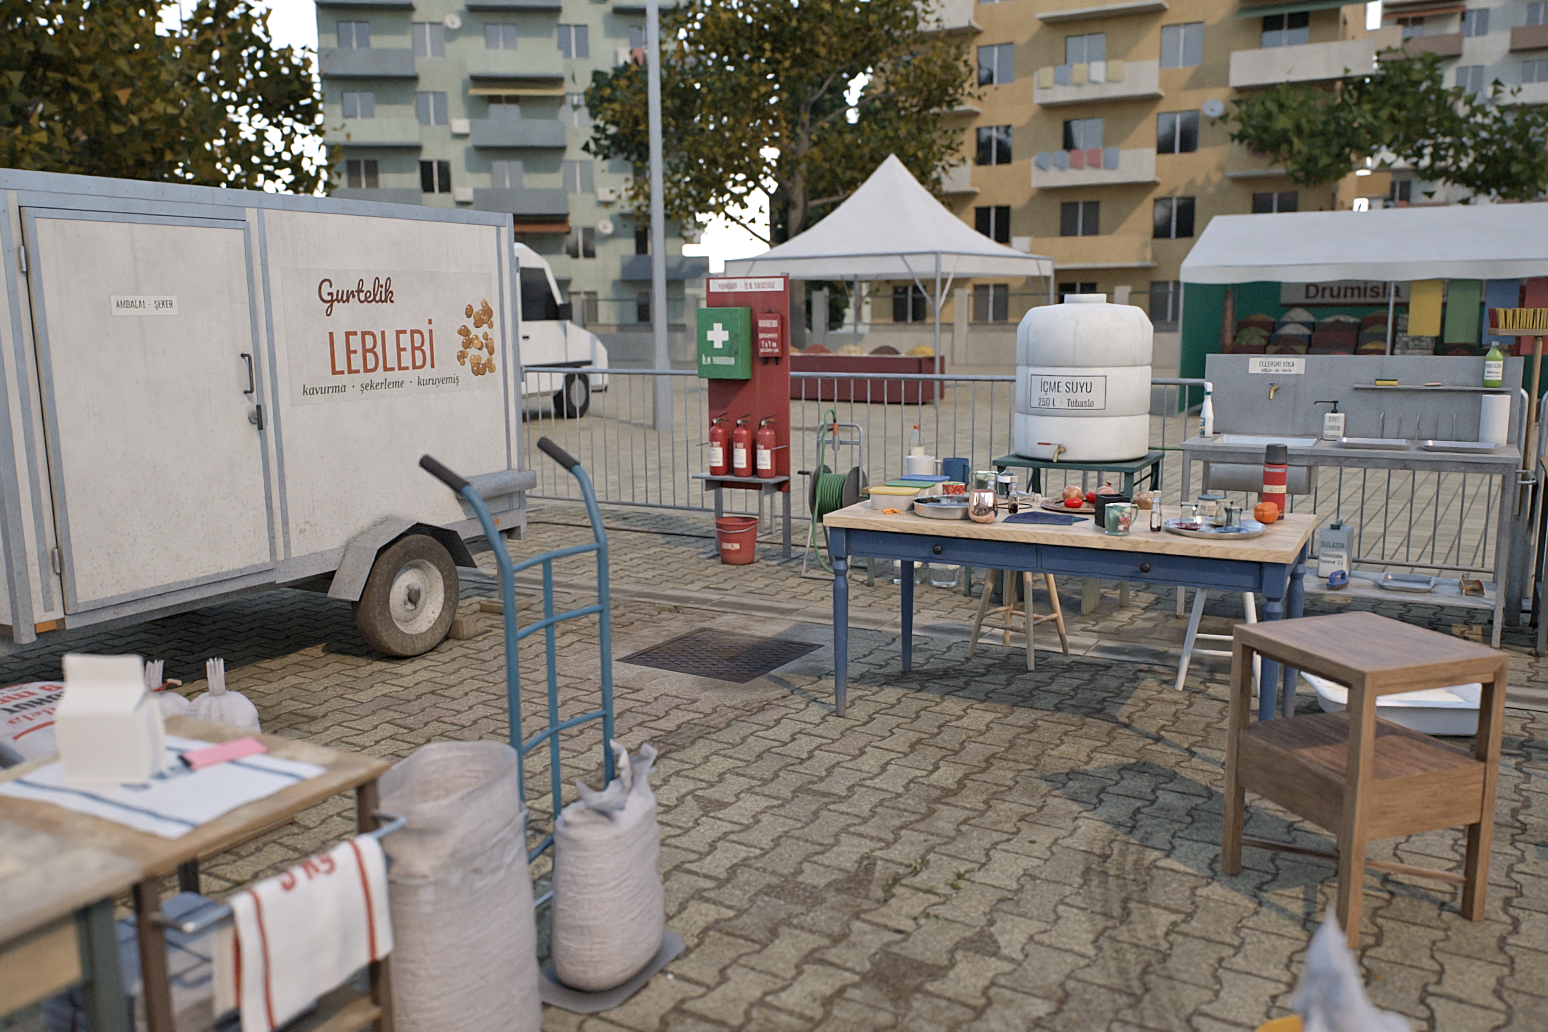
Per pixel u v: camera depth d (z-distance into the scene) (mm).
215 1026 2031
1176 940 3046
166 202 4522
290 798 2000
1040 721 4652
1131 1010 2749
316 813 3870
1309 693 4951
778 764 4244
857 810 3851
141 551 4511
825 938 3072
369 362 5422
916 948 3020
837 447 7076
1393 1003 2763
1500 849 3531
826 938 3076
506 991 2430
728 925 3142
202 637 5977
